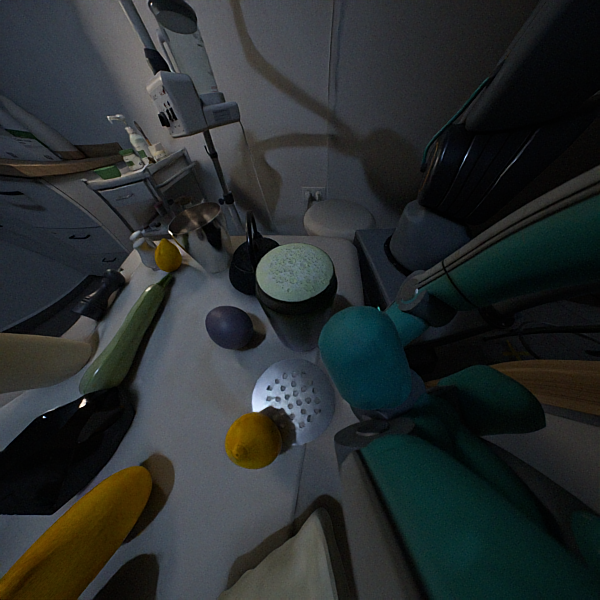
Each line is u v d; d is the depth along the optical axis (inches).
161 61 13.28
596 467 4.22
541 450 4.89
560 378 3.79
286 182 38.42
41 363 7.26
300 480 5.62
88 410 5.51
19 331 41.38
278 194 41.33
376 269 12.49
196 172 36.77
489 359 29.86
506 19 17.12
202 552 4.50
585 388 3.59
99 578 4.57
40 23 21.47
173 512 4.99
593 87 4.38
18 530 5.31
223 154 33.13
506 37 17.71
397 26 17.21
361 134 27.35
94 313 10.13
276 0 16.92
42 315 44.02
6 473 4.64
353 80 20.54
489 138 5.41
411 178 32.58
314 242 14.02
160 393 7.84
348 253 13.12
